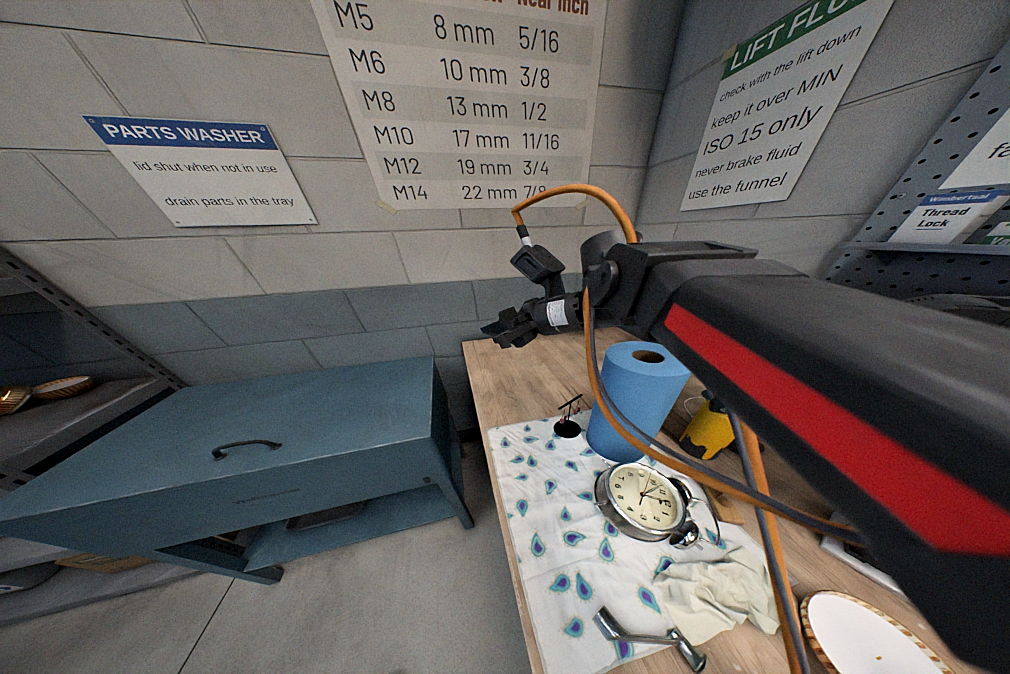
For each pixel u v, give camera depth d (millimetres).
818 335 63
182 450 544
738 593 289
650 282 136
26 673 714
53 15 409
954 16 307
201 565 688
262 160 563
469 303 913
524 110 624
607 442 435
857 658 228
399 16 492
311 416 635
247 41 468
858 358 55
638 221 860
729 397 88
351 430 585
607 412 212
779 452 72
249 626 787
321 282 750
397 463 602
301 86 516
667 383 317
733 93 528
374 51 511
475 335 1007
